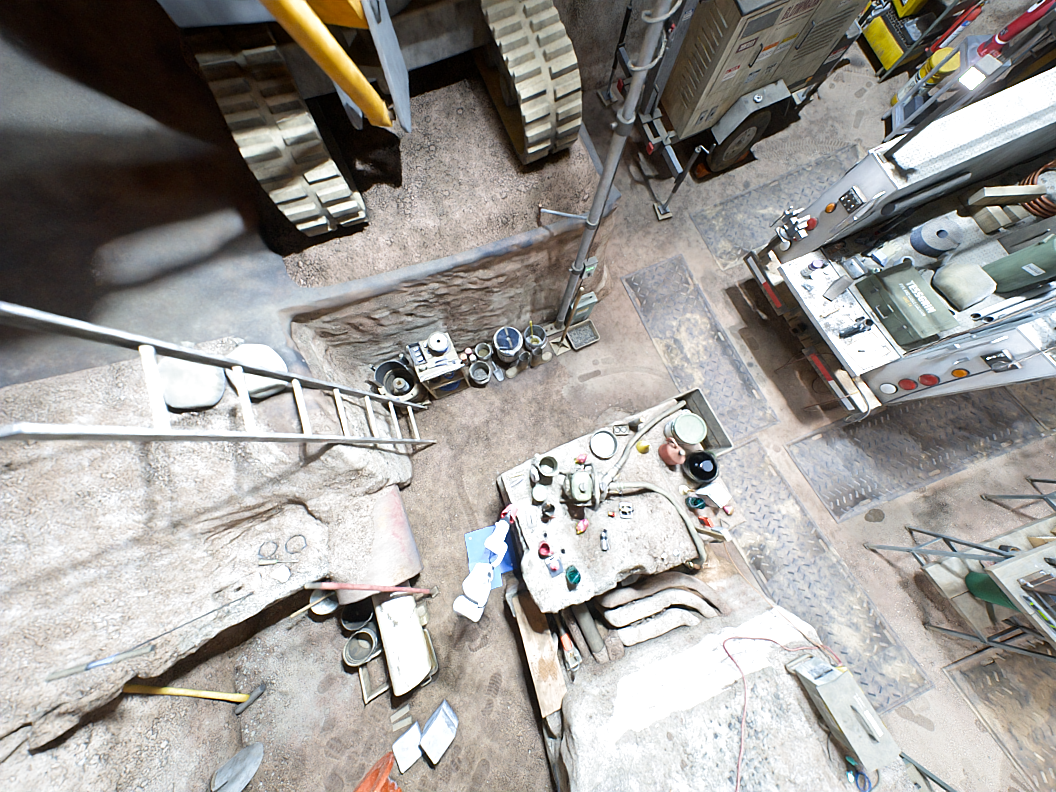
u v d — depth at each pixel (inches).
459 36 92.85
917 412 162.54
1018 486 158.47
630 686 102.96
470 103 103.25
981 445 161.27
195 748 106.47
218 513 92.78
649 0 177.93
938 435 160.86
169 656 90.87
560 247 118.17
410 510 133.43
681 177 158.20
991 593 128.17
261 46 81.27
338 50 61.72
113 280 90.97
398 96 76.05
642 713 95.01
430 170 98.44
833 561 144.43
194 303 91.07
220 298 91.90
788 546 144.05
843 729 91.13
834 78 202.15
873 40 201.41
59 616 85.08
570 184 101.68
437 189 97.18
